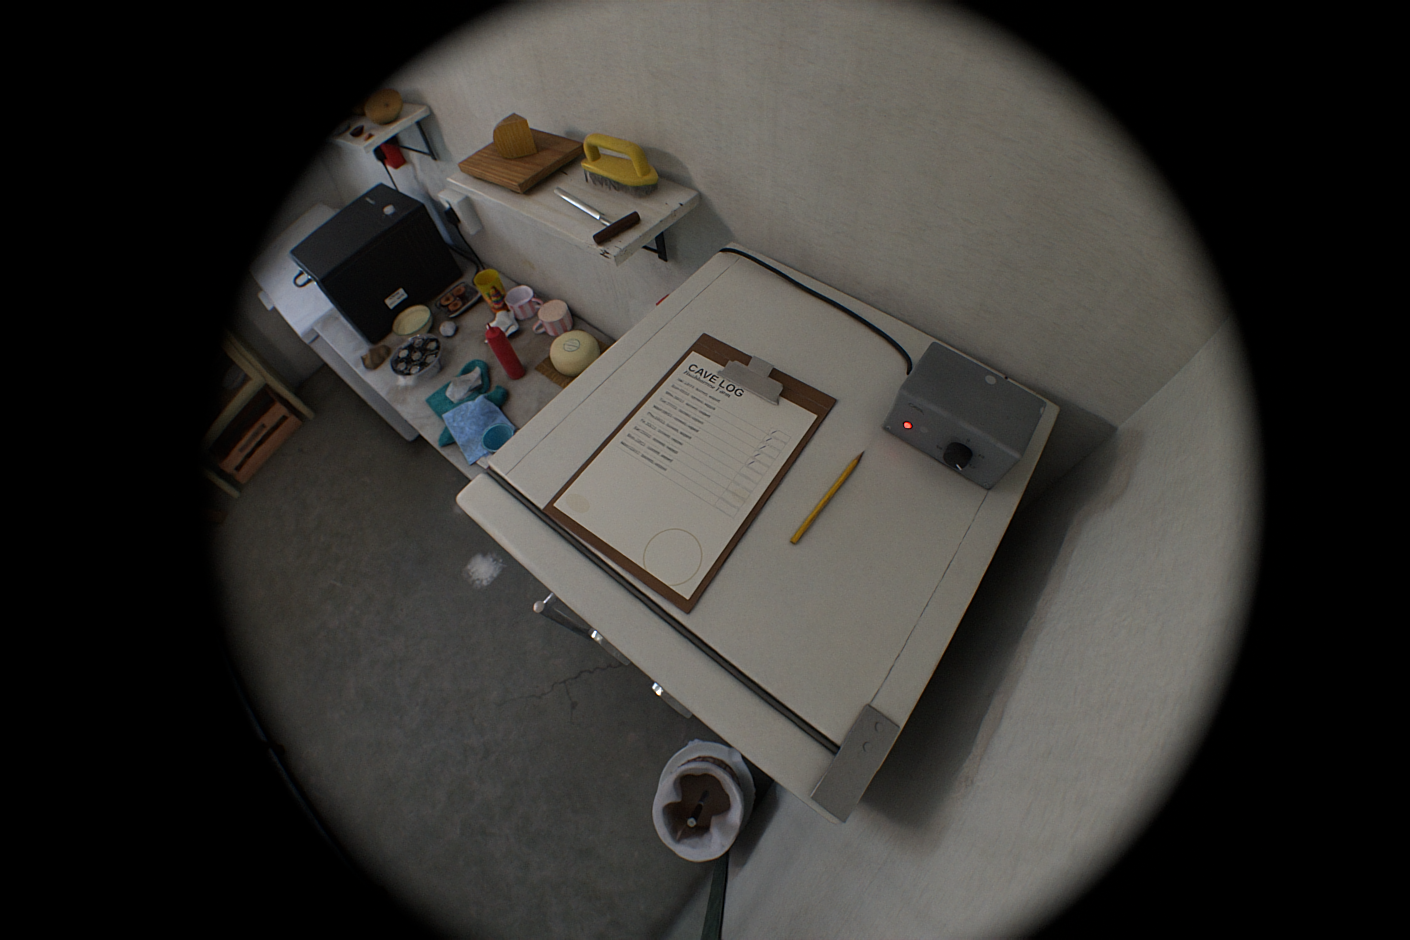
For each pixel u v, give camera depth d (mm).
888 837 527
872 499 574
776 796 1418
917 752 626
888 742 448
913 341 688
